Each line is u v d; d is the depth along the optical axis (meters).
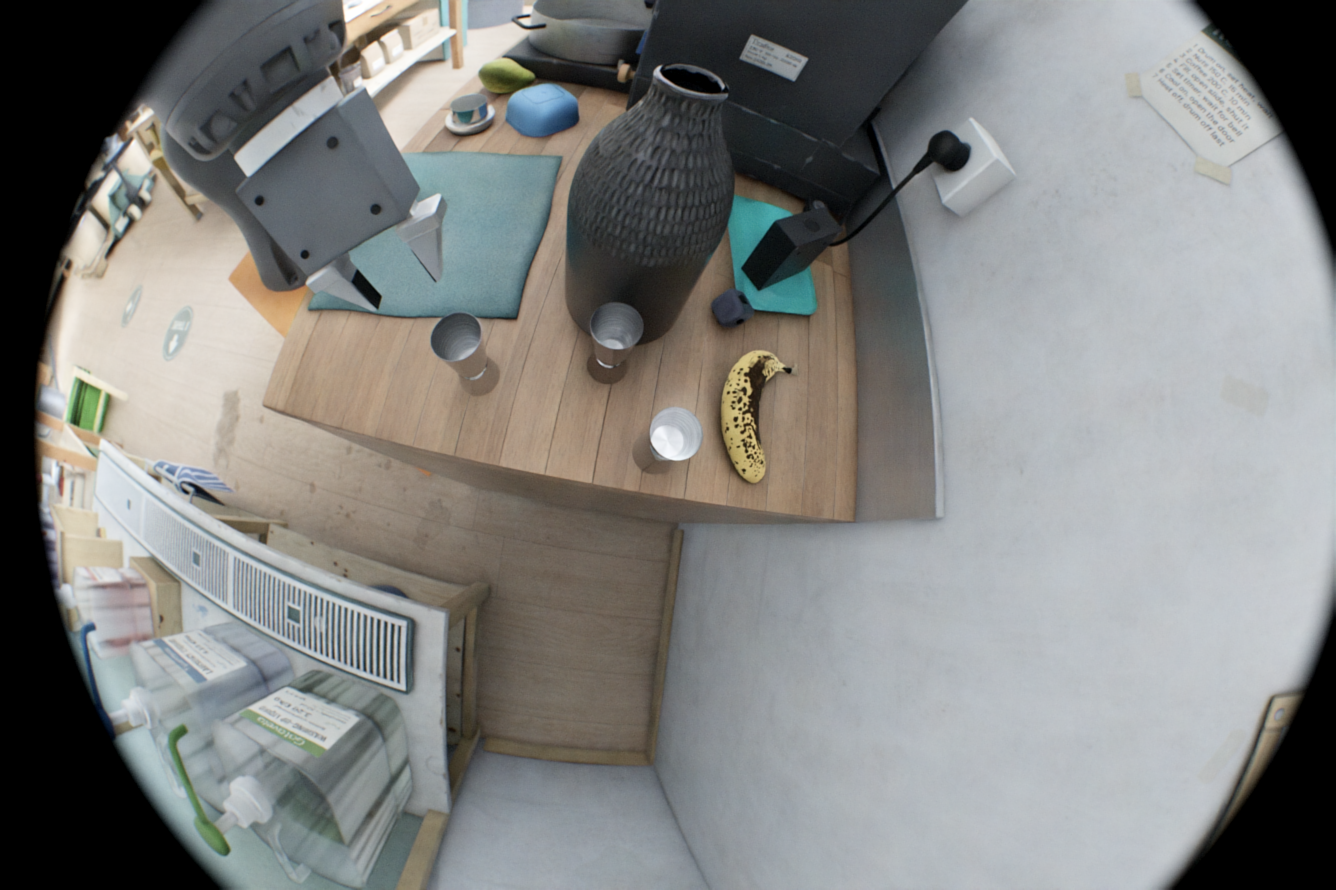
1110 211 0.150
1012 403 0.255
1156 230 0.113
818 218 0.355
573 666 0.992
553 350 0.351
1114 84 0.096
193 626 0.278
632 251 0.232
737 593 0.690
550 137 0.408
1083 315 0.190
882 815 0.230
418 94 1.220
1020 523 0.229
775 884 0.289
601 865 0.444
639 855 0.498
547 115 0.378
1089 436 0.182
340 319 0.282
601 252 0.239
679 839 0.572
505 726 0.872
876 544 0.387
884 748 0.274
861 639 0.365
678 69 0.158
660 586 1.133
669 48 0.291
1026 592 0.207
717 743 0.596
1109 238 0.157
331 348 0.275
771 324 0.437
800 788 0.354
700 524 0.986
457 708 0.765
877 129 0.470
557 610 1.021
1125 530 0.142
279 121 0.058
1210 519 0.081
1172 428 0.117
